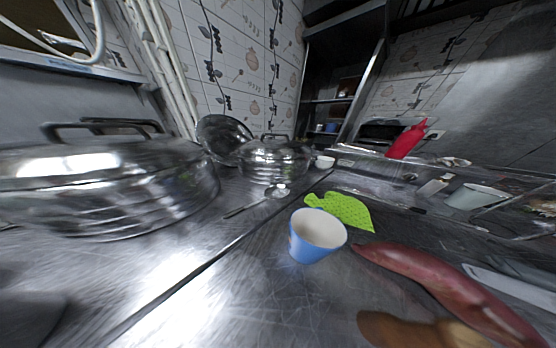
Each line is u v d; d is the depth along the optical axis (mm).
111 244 222
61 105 616
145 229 236
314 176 560
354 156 625
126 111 771
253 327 141
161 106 836
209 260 207
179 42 407
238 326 141
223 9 441
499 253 245
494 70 688
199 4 398
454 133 876
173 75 456
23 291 133
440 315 158
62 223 172
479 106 767
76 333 131
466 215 352
